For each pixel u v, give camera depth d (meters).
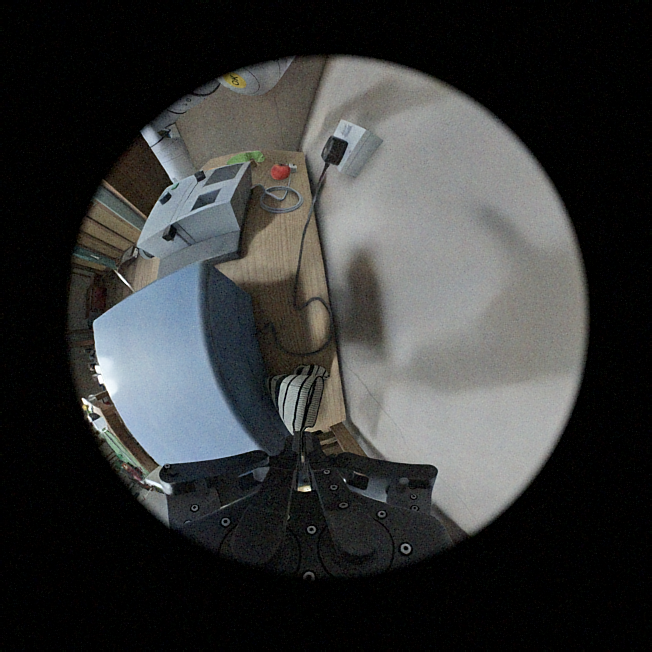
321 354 0.259
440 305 0.074
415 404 0.098
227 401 0.056
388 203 0.088
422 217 0.062
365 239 0.147
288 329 0.235
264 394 0.146
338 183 0.151
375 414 0.178
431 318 0.085
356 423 0.262
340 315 0.272
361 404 0.228
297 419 0.088
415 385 0.102
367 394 0.203
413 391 0.104
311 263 0.253
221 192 0.076
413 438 0.085
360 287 0.186
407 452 0.084
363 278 0.174
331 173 0.155
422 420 0.082
